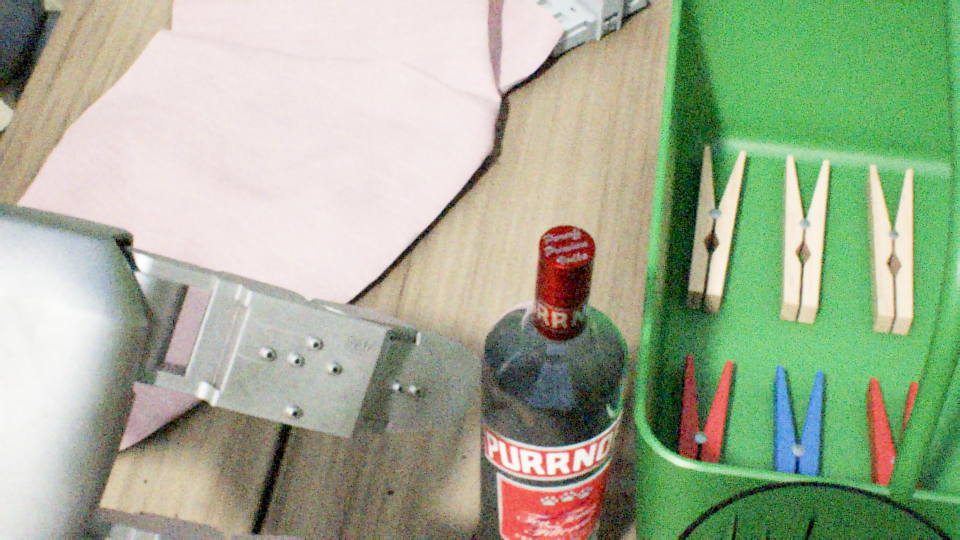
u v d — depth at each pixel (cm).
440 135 67.8
